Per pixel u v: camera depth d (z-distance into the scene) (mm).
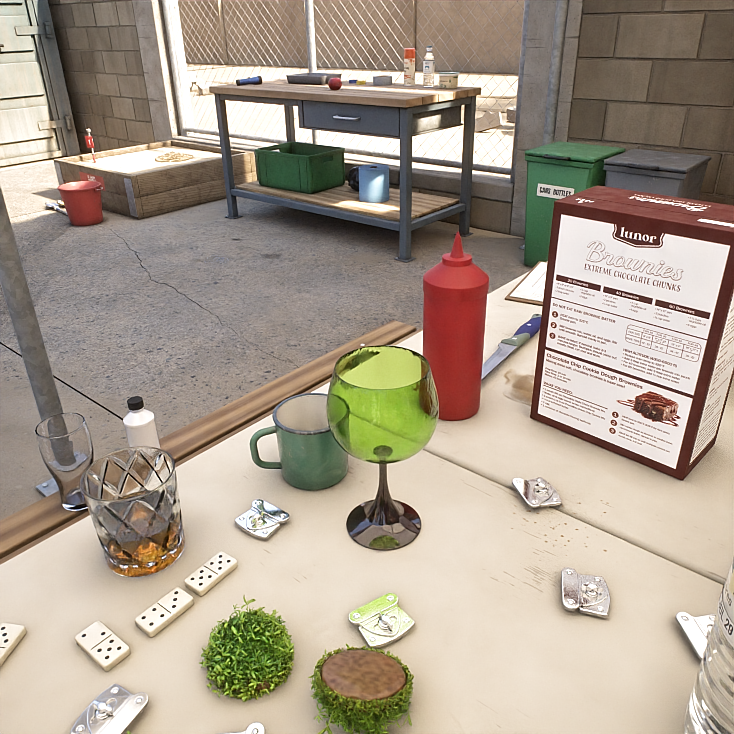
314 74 4367
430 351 825
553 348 793
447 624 570
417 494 726
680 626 553
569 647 546
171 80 5835
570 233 725
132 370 2607
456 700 506
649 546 650
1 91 6254
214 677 513
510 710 498
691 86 3143
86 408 2357
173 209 4802
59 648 557
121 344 2822
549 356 801
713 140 3167
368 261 3710
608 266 707
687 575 613
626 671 525
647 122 3331
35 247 4095
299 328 2925
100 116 6683
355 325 2940
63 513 1162
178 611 581
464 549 649
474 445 806
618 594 595
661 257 663
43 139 6693
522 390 920
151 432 1238
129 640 563
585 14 3340
